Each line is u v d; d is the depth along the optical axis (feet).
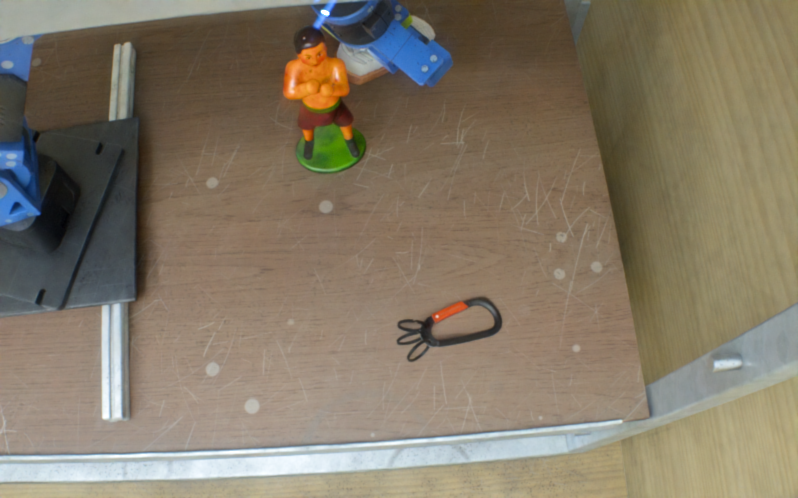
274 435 1.994
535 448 3.089
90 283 2.071
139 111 2.396
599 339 2.096
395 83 2.430
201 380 2.051
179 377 2.054
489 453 3.083
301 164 2.293
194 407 2.022
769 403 2.144
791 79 1.891
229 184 2.288
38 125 2.382
